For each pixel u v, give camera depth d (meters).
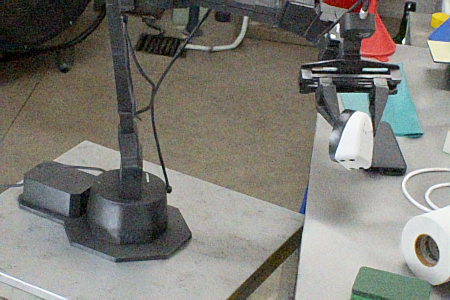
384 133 2.082
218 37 4.841
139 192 2.069
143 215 2.071
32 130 4.002
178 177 2.329
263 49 4.772
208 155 3.953
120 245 2.082
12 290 1.998
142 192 2.097
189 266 2.060
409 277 1.671
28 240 2.089
